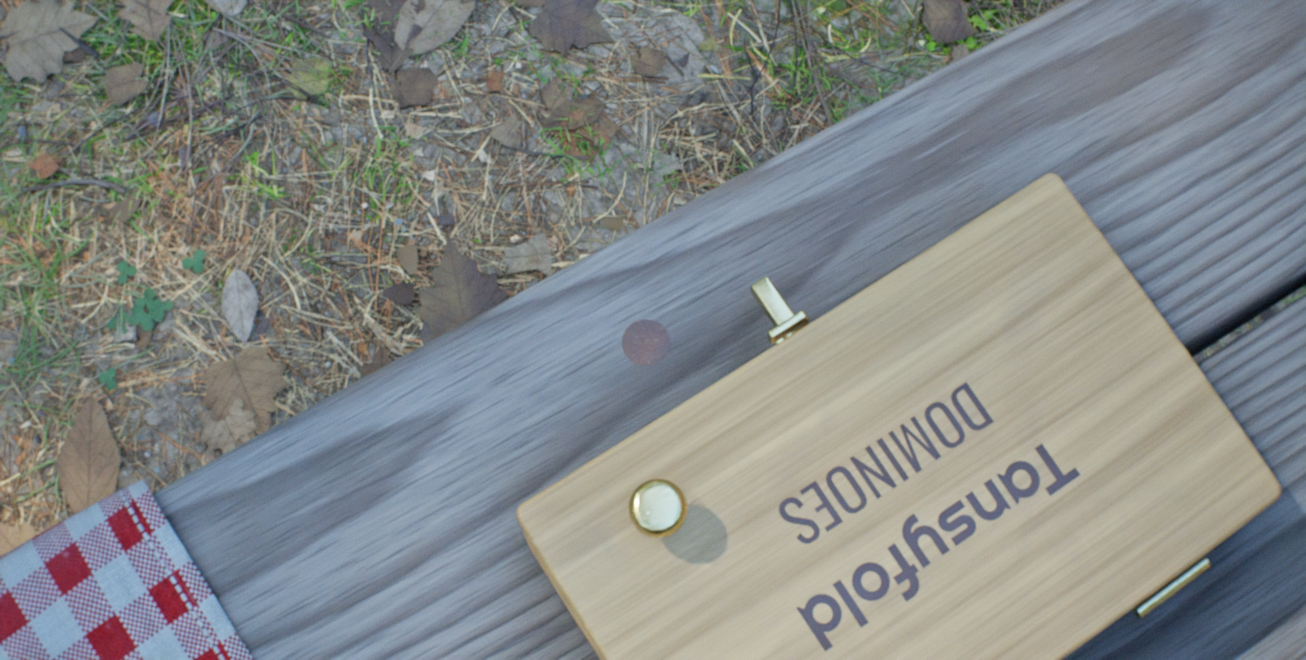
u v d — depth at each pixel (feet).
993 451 1.783
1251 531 1.916
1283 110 2.079
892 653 1.722
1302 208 2.037
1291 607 1.887
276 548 1.941
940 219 2.043
